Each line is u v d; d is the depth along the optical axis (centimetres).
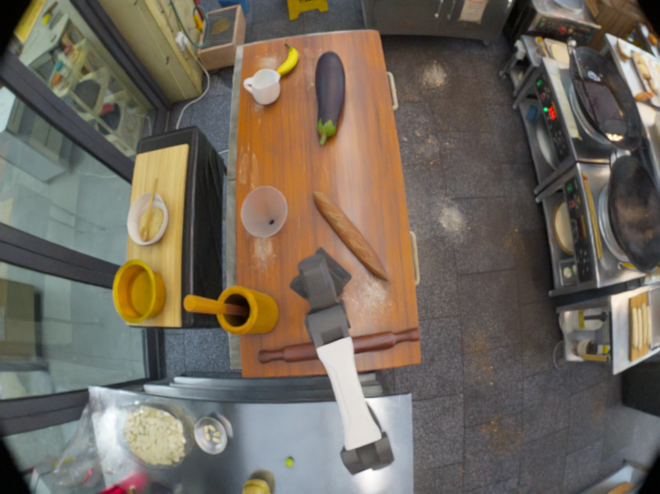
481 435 167.1
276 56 119.1
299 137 112.2
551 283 180.4
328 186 108.7
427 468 165.4
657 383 122.9
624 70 130.8
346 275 80.9
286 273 104.4
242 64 119.3
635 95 126.2
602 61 133.0
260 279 104.4
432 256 186.7
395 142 110.6
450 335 178.7
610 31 167.6
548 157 181.3
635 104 125.7
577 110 142.1
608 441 156.3
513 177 193.1
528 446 163.0
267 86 106.1
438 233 188.8
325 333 61.7
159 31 146.5
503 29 196.5
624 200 129.1
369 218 106.4
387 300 101.8
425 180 194.6
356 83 115.3
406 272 103.0
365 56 117.5
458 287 183.1
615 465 151.0
